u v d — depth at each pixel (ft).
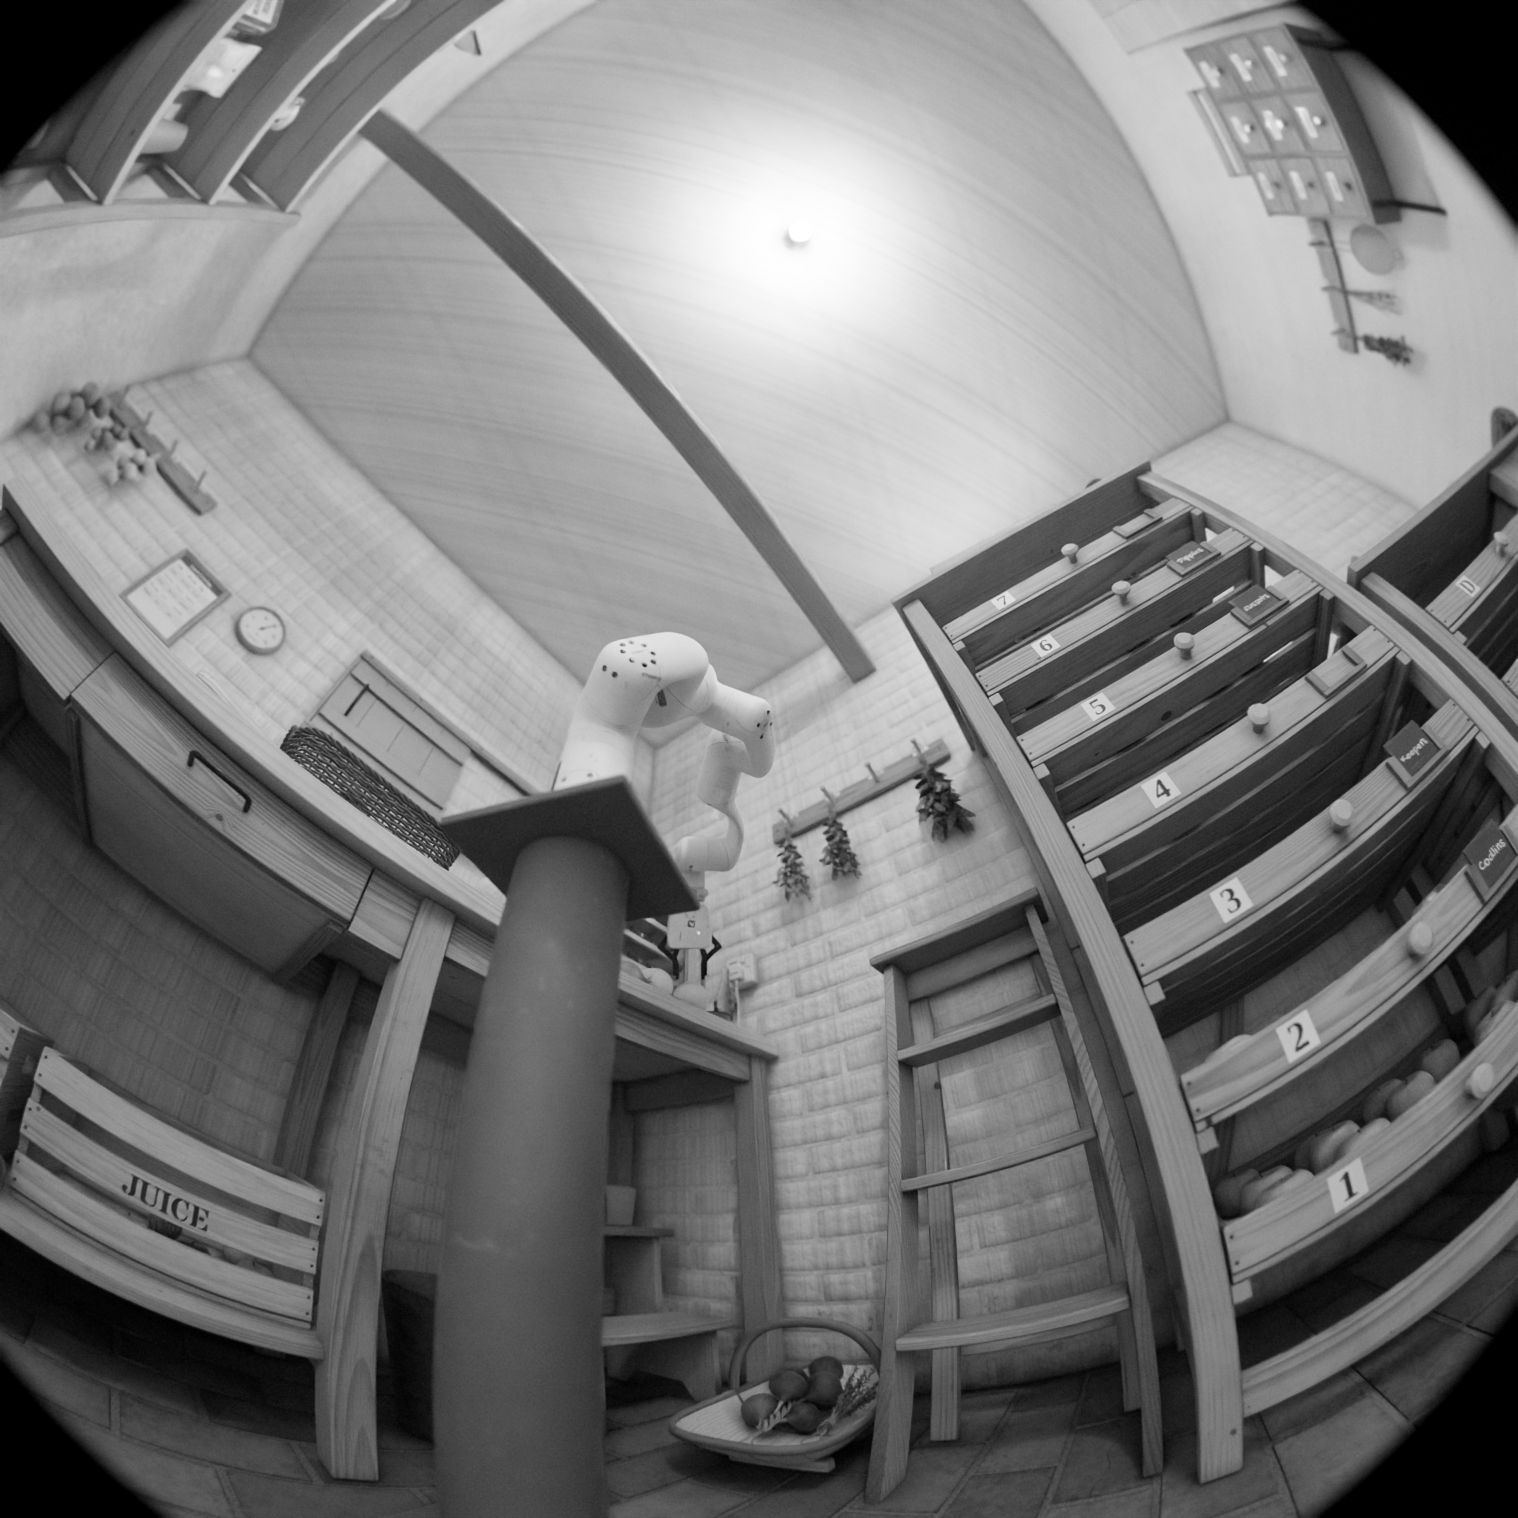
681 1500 0.686
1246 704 2.011
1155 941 1.460
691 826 6.574
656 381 3.970
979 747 4.220
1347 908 1.503
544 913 1.456
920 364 4.698
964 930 3.222
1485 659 0.888
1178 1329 1.018
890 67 2.063
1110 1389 0.903
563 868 1.584
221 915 1.920
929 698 5.377
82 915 1.407
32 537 0.710
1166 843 1.847
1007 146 2.621
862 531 6.130
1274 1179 0.856
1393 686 1.176
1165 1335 1.088
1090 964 1.589
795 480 5.689
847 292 4.166
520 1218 0.840
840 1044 3.712
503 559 6.124
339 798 1.969
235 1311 0.599
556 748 6.346
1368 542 2.451
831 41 1.855
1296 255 1.503
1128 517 3.058
